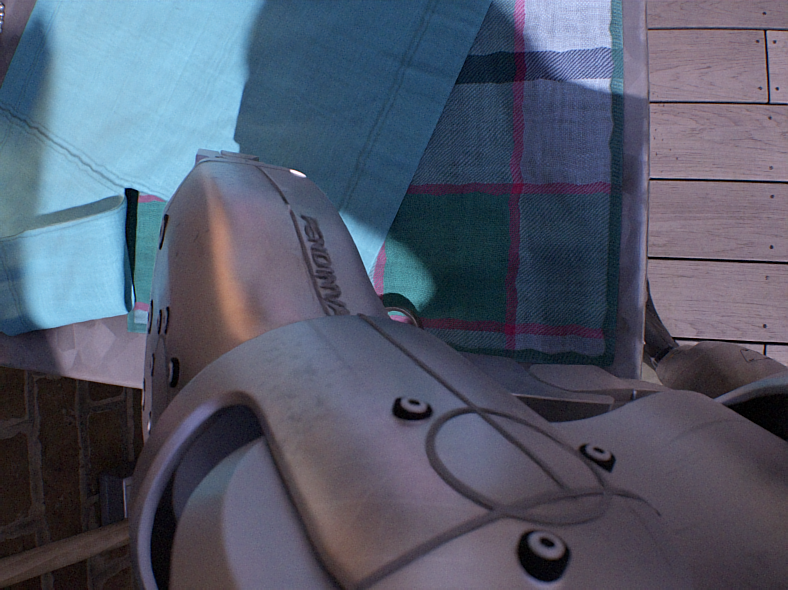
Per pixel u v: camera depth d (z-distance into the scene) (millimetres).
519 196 224
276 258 95
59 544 450
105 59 290
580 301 217
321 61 247
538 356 223
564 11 216
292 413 56
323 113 247
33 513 571
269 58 256
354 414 54
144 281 284
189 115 271
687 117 961
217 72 265
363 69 241
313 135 249
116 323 292
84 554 463
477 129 229
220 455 81
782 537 53
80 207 287
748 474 63
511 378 121
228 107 263
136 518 67
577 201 217
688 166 964
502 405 60
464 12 226
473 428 52
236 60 262
